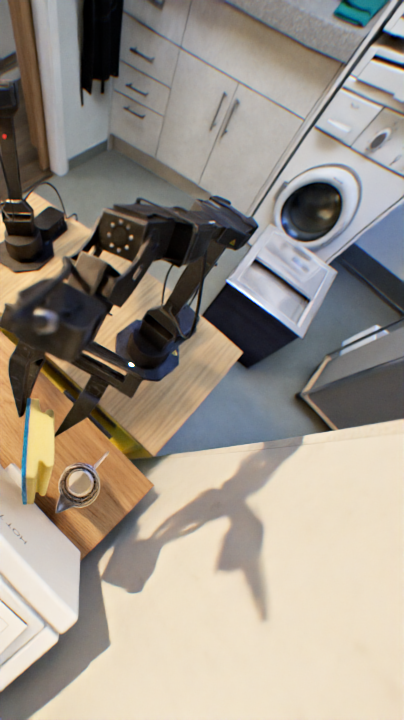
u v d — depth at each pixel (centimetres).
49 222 82.3
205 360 77.8
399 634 9.1
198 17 107.2
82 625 32.1
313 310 109.0
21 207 68.8
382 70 86.8
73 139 166.8
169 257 23.3
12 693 28.7
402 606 9.5
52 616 22.4
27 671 31.3
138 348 69.5
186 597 22.0
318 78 95.8
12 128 52.7
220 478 36.5
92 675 21.8
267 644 12.7
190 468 50.9
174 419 73.9
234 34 103.1
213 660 14.5
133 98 147.7
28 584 23.0
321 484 19.1
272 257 115.1
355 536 13.4
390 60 88.0
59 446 52.5
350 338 151.4
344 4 87.4
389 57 86.0
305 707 9.4
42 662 30.7
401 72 85.4
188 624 19.0
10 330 23.7
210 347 78.7
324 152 106.0
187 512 36.5
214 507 31.4
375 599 10.3
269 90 105.7
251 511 24.6
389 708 8.2
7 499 33.9
